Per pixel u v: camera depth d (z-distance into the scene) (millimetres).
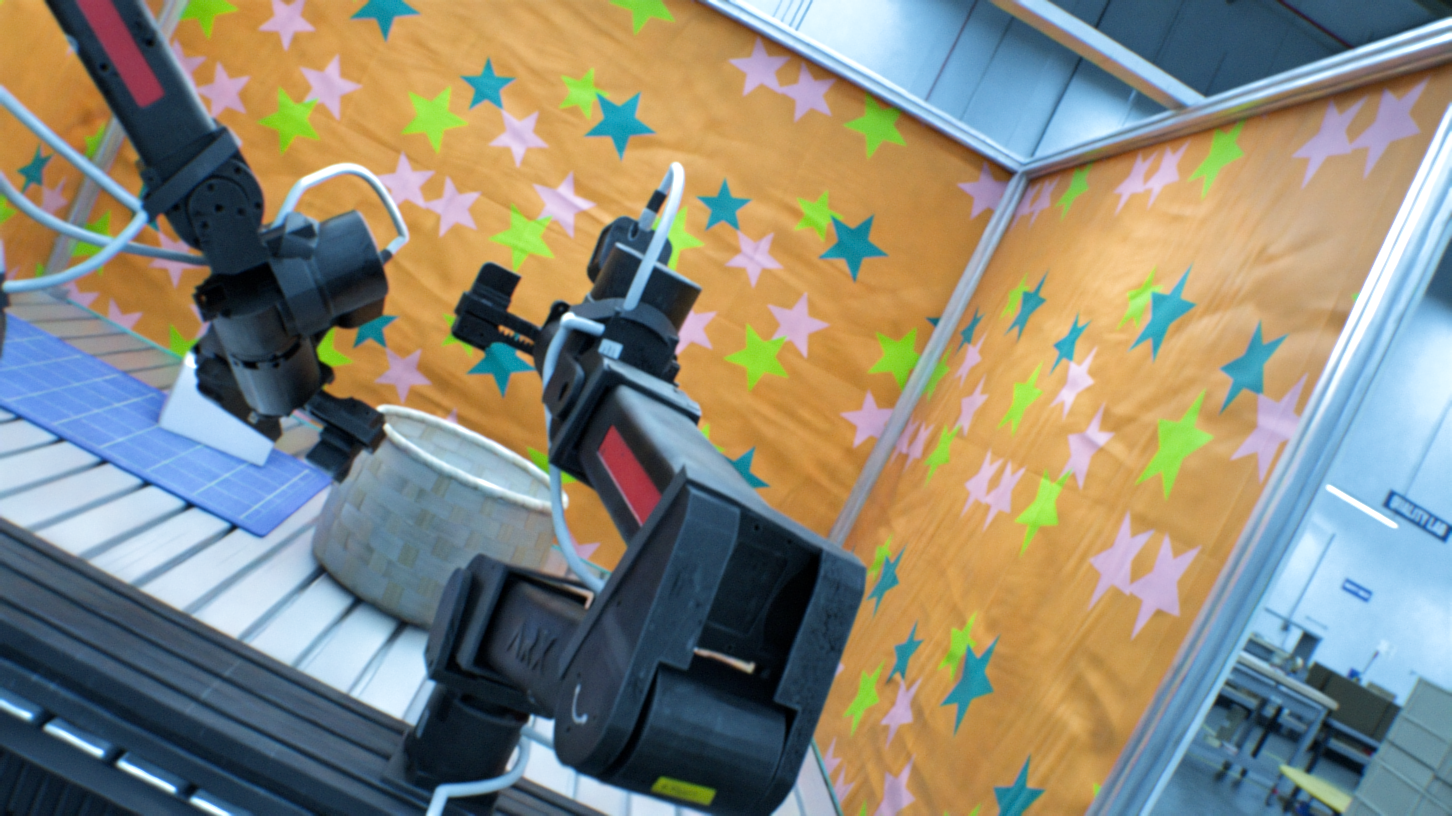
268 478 1173
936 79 11830
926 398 1485
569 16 1440
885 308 1520
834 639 443
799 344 1516
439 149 1448
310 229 699
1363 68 737
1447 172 602
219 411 1163
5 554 643
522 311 1482
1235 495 697
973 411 1278
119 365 1282
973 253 1521
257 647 802
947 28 11797
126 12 598
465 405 1490
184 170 639
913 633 1126
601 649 432
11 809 552
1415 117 682
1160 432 833
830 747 1192
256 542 994
